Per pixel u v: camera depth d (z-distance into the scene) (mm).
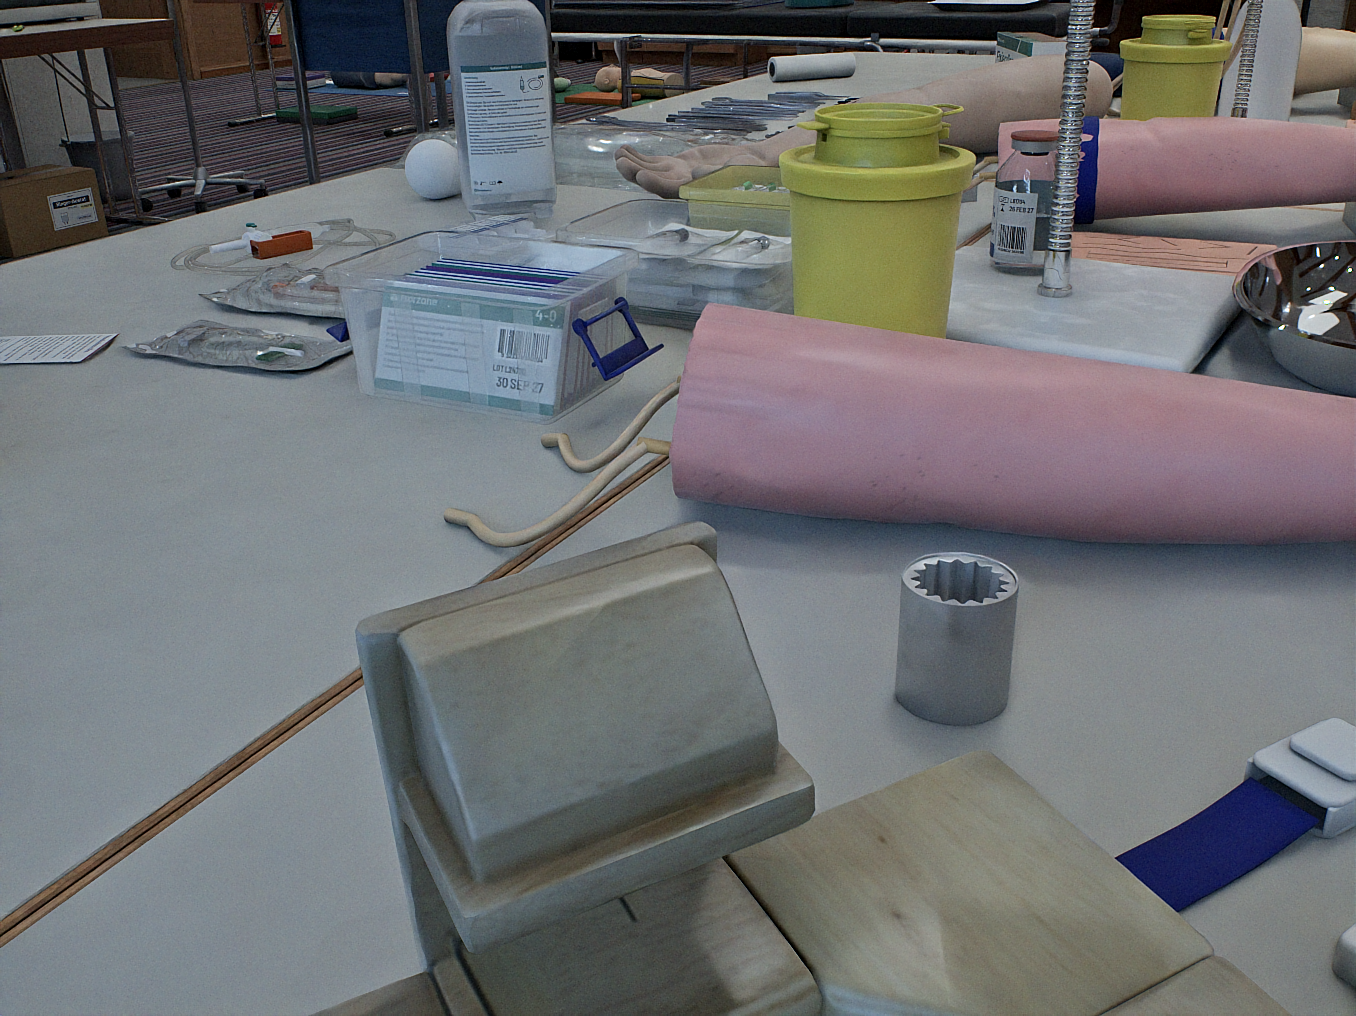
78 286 1028
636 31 4491
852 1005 234
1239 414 520
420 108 3285
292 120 7292
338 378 798
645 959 240
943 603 421
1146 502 523
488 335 732
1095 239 1034
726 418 545
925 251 688
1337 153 1016
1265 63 1539
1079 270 906
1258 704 446
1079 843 265
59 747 441
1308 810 388
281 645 501
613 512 606
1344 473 509
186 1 9536
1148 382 535
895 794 280
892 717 445
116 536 596
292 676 480
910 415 532
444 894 202
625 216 1215
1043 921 247
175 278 1043
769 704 213
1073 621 502
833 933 246
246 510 619
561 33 4619
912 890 255
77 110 5421
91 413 751
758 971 237
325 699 466
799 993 235
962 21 3938
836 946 243
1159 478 518
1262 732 431
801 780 215
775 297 895
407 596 535
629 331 873
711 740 207
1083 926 246
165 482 653
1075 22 776
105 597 541
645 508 609
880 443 535
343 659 490
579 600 210
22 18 4329
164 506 626
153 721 454
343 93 8547
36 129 5272
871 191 663
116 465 676
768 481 553
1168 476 517
